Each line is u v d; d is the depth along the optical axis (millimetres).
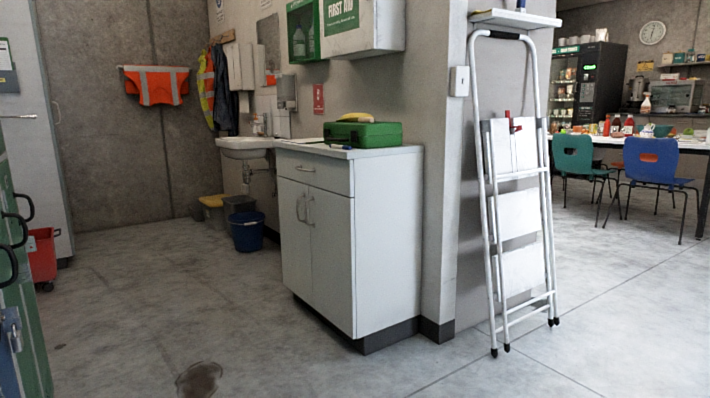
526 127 1871
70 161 3557
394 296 1856
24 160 2653
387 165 1702
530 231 1901
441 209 1766
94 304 2345
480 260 1994
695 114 4875
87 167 3634
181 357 1835
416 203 1833
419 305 1960
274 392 1601
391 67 1905
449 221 1793
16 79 2530
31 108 2628
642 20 5687
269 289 2500
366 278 1745
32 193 2706
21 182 2664
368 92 2073
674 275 2604
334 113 2360
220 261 2964
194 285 2573
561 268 2742
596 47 5474
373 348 1842
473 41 1666
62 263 2868
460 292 1950
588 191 5049
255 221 3092
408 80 1824
